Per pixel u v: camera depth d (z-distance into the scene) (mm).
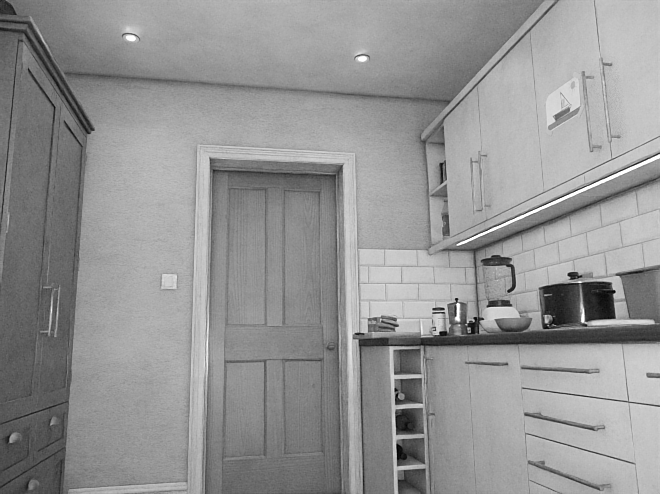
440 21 2766
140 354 3019
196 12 2659
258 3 2597
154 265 3118
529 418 1779
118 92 3255
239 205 3482
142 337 3037
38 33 2169
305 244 3521
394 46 2990
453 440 2357
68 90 2640
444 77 3346
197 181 3231
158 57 3063
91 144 3170
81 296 3013
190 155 3272
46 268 2422
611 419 1406
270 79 3335
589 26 1951
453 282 3449
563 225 2597
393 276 3378
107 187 3144
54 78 2464
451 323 2883
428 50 3036
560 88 2113
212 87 3375
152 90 3298
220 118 3350
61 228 2660
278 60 3116
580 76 1994
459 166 3016
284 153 3372
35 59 2238
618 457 1378
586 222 2432
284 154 3372
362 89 3485
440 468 2490
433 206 3500
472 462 2176
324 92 3516
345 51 3032
